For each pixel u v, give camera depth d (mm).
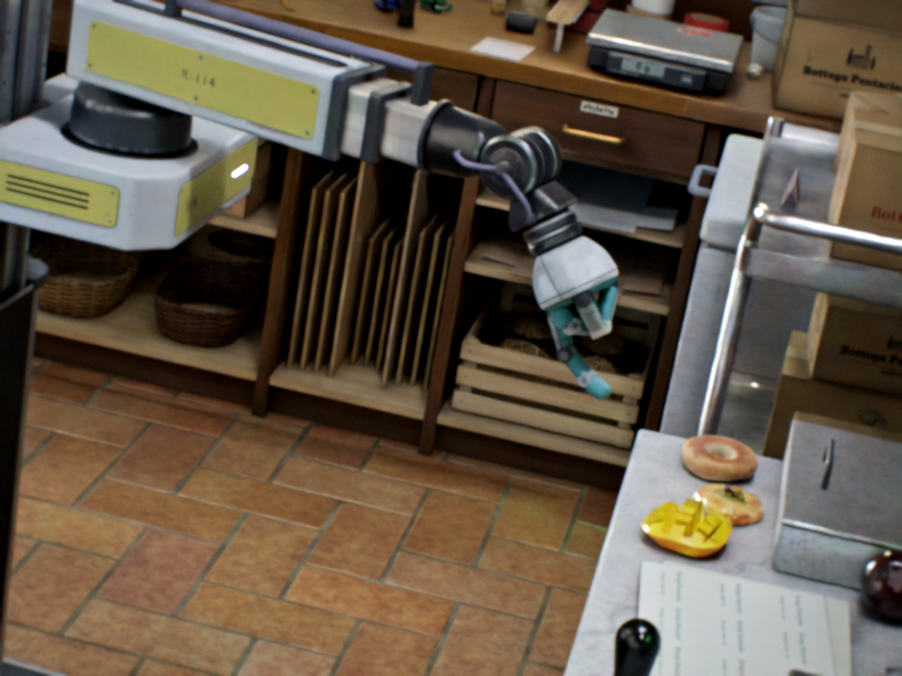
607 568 2132
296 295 4641
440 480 4434
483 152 2194
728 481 2391
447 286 4405
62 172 2339
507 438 4489
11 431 2671
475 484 4444
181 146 2420
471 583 4017
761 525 2292
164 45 2336
